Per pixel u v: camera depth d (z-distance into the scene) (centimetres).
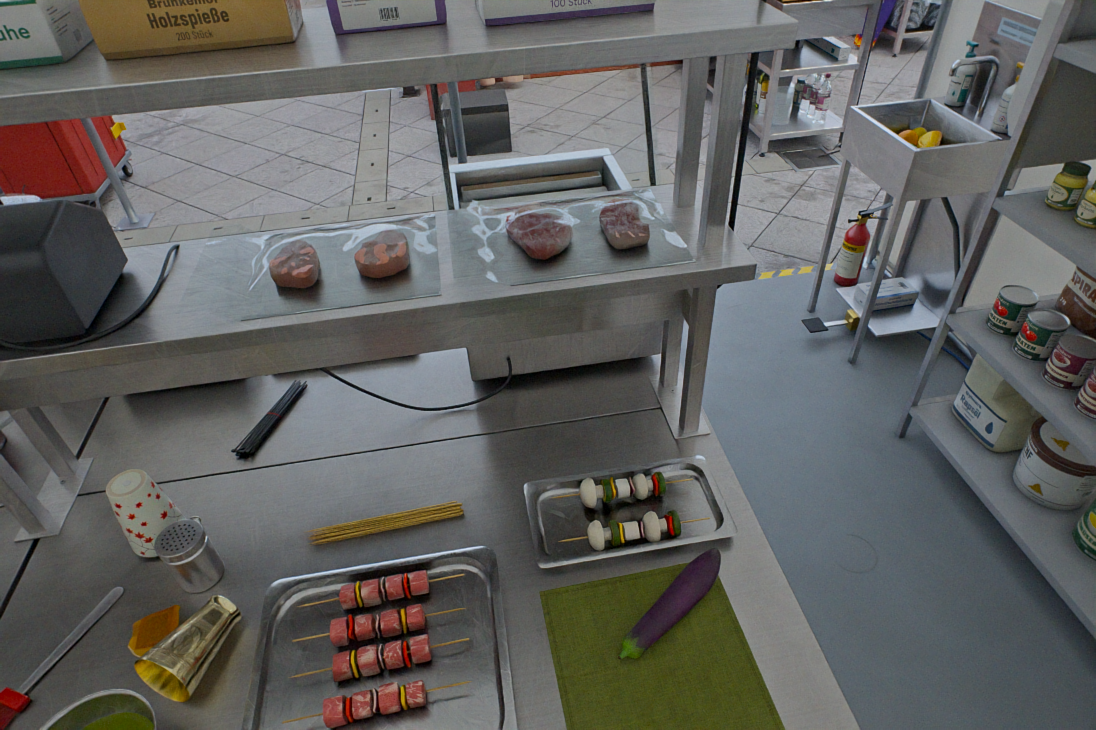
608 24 80.6
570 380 141.6
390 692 90.1
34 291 86.1
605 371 143.3
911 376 270.8
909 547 211.3
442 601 103.9
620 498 117.5
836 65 404.8
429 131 493.7
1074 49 156.6
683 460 120.9
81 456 130.9
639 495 114.8
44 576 110.5
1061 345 179.3
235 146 486.4
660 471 120.7
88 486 125.0
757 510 224.4
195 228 393.7
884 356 280.8
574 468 123.2
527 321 114.4
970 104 247.1
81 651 100.3
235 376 111.5
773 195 394.1
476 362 136.5
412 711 91.6
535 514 113.3
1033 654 184.3
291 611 103.7
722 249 102.1
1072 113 176.3
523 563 108.5
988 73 237.2
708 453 124.6
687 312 115.3
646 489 114.2
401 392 141.1
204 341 91.7
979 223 192.8
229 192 428.6
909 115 255.1
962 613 194.1
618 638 98.2
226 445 131.5
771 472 236.5
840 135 437.0
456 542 112.1
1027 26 218.8
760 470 237.4
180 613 104.4
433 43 77.6
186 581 104.7
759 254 345.8
